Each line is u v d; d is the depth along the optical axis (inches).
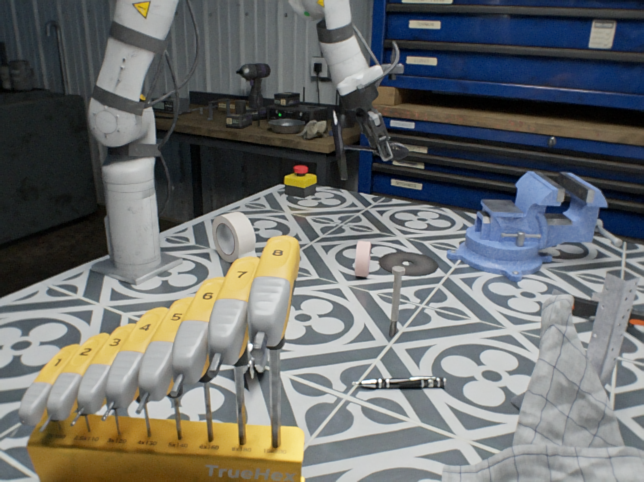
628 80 59.55
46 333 32.96
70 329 33.49
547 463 21.78
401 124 72.11
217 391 28.35
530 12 61.08
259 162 114.77
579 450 22.24
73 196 134.07
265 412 26.93
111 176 37.86
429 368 30.88
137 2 32.83
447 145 70.12
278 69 104.70
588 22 59.57
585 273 43.85
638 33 57.67
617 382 30.04
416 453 24.60
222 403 27.46
